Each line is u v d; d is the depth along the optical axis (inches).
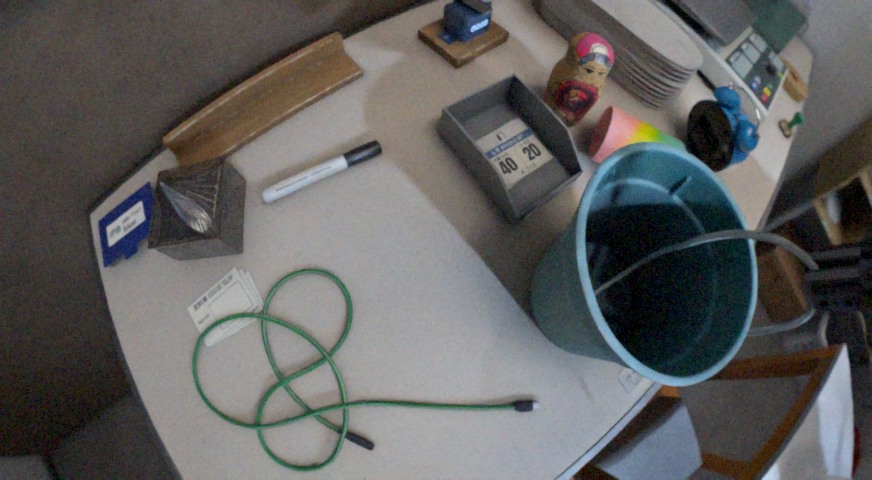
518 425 11.41
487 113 15.77
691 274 9.61
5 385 14.93
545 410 11.58
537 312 12.10
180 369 11.82
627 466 24.88
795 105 18.18
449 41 16.59
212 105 14.38
